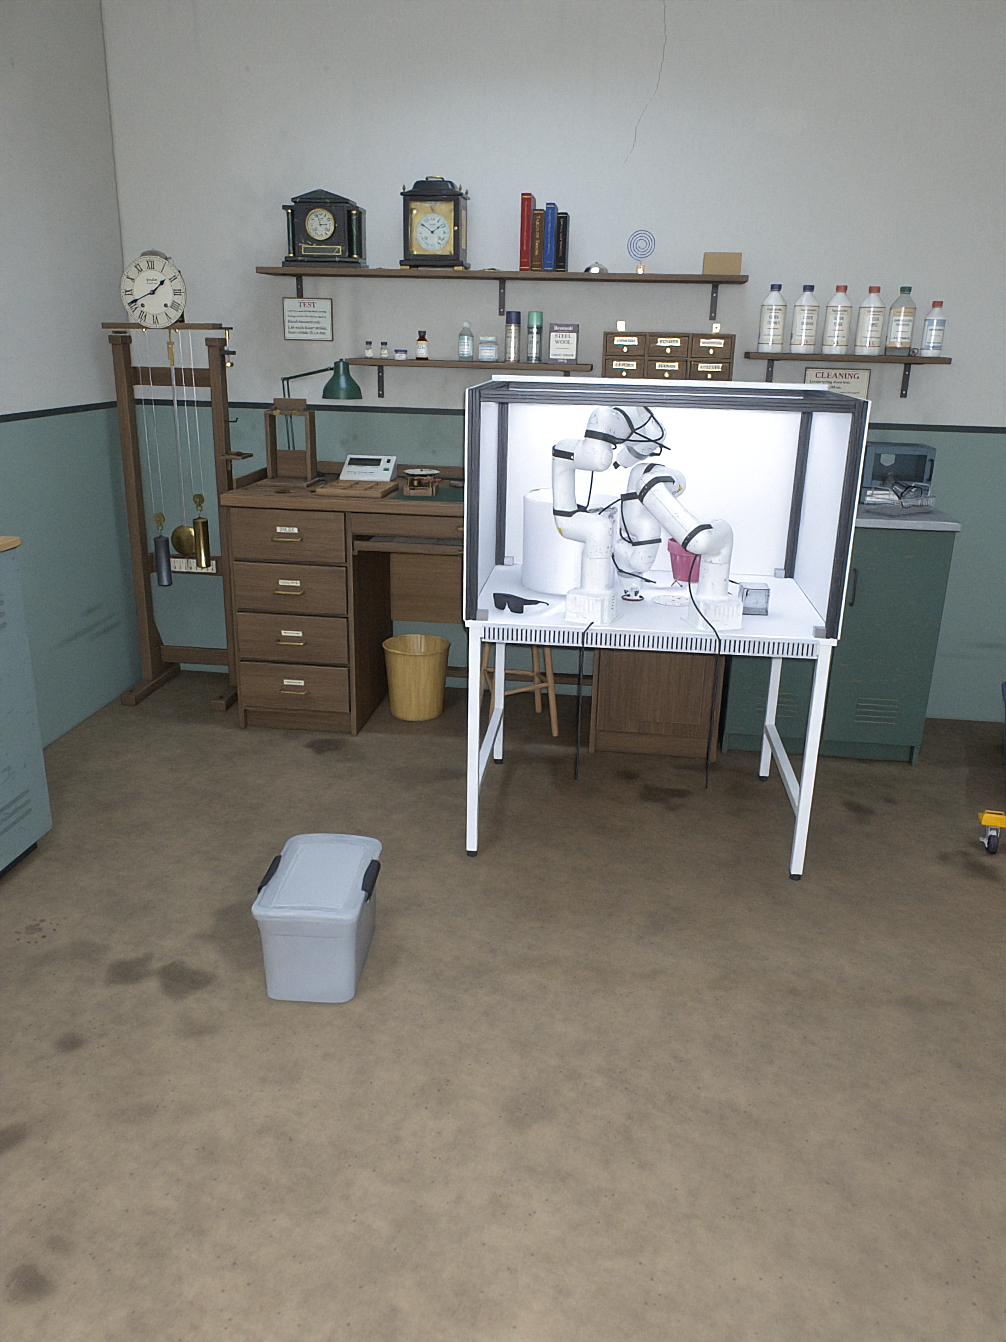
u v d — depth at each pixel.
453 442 4.100
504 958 2.515
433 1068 2.134
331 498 3.583
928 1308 1.630
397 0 3.641
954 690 4.155
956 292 3.705
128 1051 2.162
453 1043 2.210
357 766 3.600
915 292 3.722
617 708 3.673
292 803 3.308
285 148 3.840
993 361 3.760
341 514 3.583
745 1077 2.130
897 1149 1.950
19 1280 1.640
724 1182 1.864
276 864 2.449
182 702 4.171
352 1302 1.616
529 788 3.459
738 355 3.864
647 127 3.666
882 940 2.630
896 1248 1.736
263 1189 1.824
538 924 2.663
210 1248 1.705
